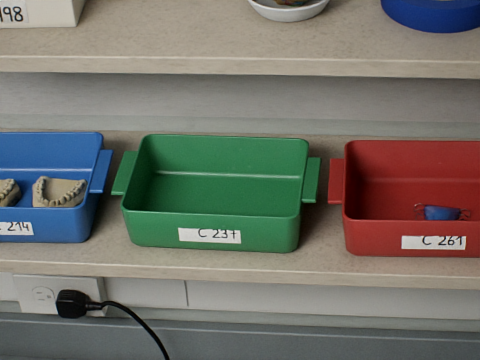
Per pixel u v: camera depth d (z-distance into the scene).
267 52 1.031
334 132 1.359
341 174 1.216
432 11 1.025
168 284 1.511
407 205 1.249
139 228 1.207
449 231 1.158
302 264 1.196
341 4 1.085
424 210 1.239
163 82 1.341
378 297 1.482
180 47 1.046
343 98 1.326
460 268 1.176
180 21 1.080
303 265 1.195
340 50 1.026
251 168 1.295
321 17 1.070
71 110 1.383
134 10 1.101
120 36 1.067
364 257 1.198
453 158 1.256
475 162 1.256
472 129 1.332
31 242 1.244
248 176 1.300
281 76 1.316
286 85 1.324
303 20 1.068
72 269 1.225
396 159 1.264
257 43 1.043
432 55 1.012
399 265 1.185
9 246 1.245
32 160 1.327
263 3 1.087
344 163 1.228
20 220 1.219
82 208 1.206
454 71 1.010
